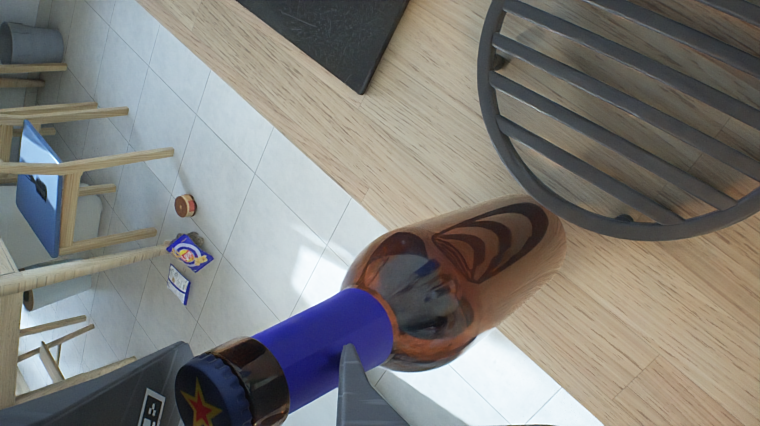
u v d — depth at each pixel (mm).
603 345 286
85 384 101
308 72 387
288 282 1778
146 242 2316
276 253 1793
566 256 292
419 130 338
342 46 357
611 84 264
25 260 2310
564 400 1247
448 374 1442
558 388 1253
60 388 2229
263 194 1789
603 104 268
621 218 259
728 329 246
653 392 273
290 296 1783
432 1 318
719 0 215
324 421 1344
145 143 2202
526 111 294
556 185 290
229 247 1947
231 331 2022
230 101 1824
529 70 289
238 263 1929
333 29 360
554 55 280
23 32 2390
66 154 2715
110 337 2710
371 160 364
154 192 2213
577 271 290
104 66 2335
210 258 2008
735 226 239
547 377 1266
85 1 2375
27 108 2173
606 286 281
